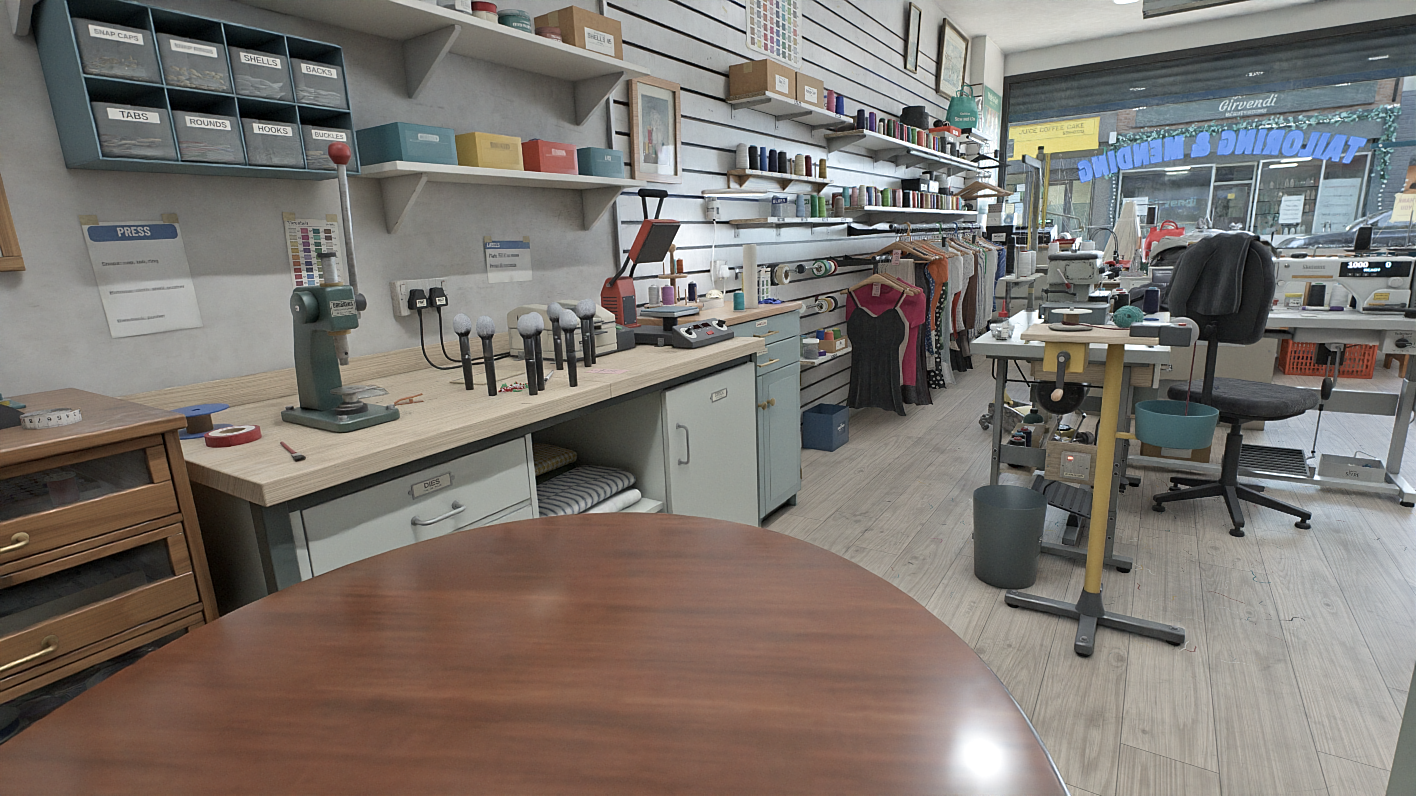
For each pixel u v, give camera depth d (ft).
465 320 4.868
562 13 6.328
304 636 2.457
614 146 7.755
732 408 6.703
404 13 4.944
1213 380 8.469
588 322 5.673
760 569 2.816
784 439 9.341
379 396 4.914
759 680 2.109
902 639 2.291
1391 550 7.978
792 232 11.668
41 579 3.516
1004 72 22.394
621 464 6.204
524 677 2.171
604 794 1.696
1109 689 5.793
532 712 2.006
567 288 7.436
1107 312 7.984
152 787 1.778
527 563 2.954
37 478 3.722
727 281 10.063
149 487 3.206
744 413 6.913
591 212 7.457
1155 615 6.855
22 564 2.861
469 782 1.752
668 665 2.202
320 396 4.206
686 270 9.169
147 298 4.348
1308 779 4.785
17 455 2.771
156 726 2.012
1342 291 9.760
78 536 3.007
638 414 5.965
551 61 6.385
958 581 7.676
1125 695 5.712
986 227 21.764
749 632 2.368
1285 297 10.656
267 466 3.369
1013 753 1.775
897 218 15.868
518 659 2.267
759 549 2.997
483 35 5.527
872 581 2.681
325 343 4.166
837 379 13.969
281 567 3.311
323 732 1.958
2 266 3.740
